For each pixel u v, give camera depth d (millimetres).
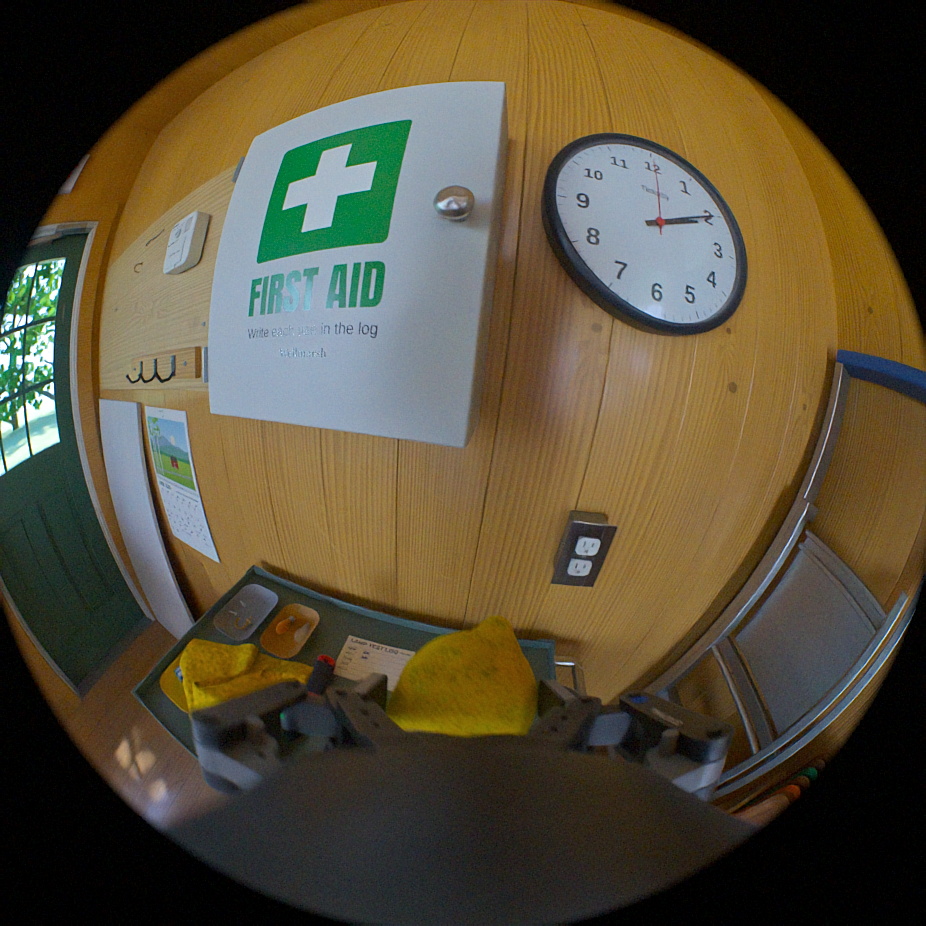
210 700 209
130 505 627
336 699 75
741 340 287
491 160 180
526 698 102
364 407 277
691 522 391
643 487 388
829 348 220
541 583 467
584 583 403
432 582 500
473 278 225
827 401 255
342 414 283
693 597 436
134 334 430
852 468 191
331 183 202
